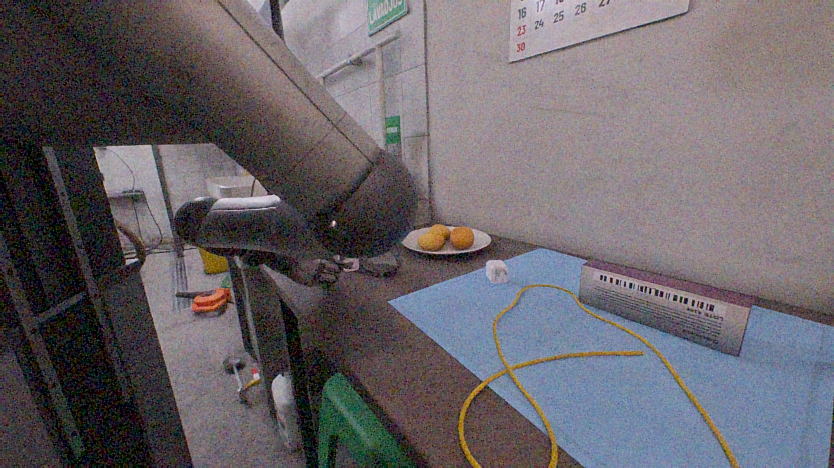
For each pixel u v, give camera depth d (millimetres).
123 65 150
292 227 249
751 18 392
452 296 462
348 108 1253
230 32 152
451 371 309
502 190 740
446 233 707
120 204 3179
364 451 542
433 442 235
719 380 282
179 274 2542
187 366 1429
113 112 236
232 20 153
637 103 501
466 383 292
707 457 215
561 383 286
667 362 302
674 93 463
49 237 312
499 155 729
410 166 996
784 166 392
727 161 431
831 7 345
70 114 231
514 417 254
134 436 394
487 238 692
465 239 645
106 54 148
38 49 204
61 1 131
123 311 395
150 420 426
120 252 406
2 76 206
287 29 1643
